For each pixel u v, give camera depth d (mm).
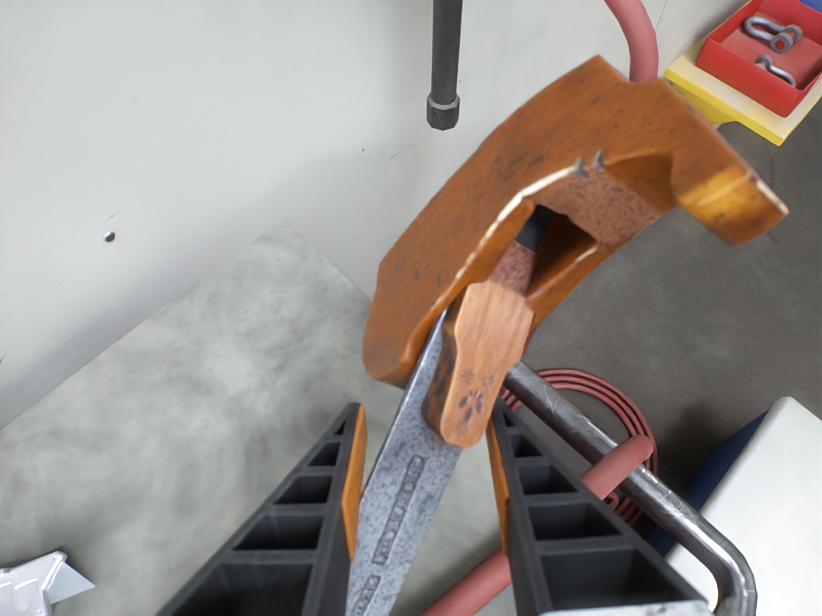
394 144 525
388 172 549
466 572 273
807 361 1385
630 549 112
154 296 422
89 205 329
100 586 269
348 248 588
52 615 261
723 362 1386
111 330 410
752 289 1490
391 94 472
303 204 484
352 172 506
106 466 298
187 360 329
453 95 449
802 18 1002
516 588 124
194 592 107
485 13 490
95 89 285
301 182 463
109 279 378
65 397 318
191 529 283
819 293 1484
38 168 289
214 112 353
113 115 303
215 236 430
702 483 1106
